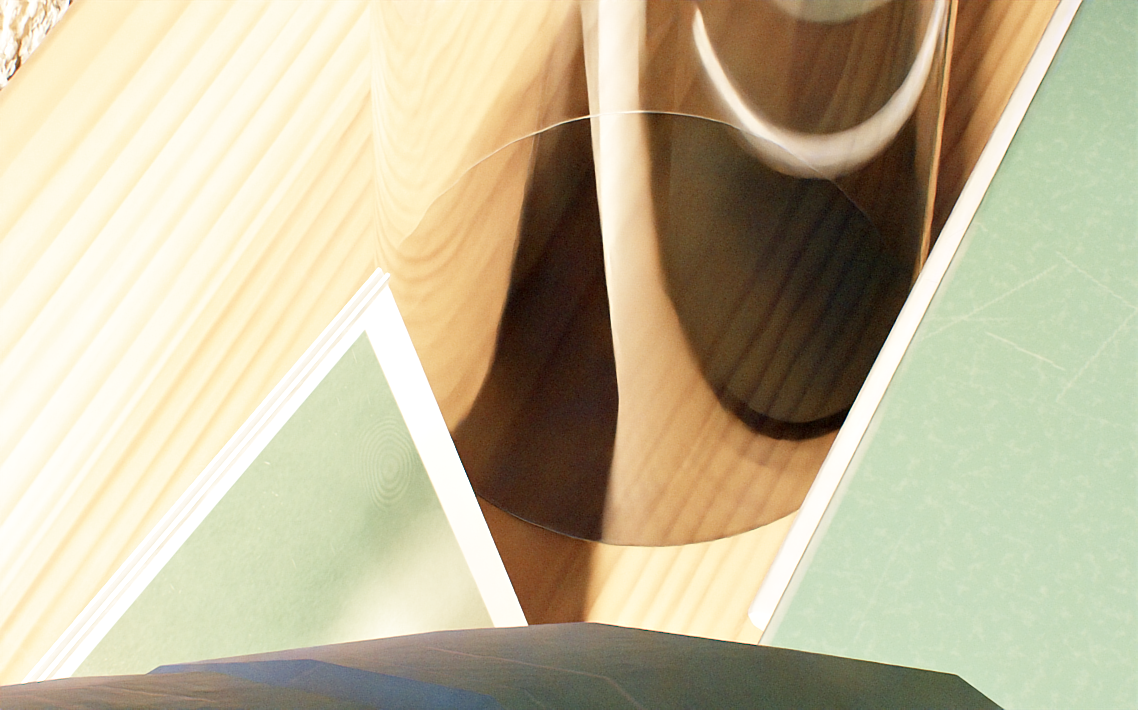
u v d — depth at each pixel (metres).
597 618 0.316
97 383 0.336
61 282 0.346
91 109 0.364
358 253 0.349
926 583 0.220
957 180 0.355
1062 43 0.257
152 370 0.338
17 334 0.341
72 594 0.318
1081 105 0.252
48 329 0.342
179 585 0.217
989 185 0.247
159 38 0.372
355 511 0.239
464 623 0.269
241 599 0.227
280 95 0.365
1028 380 0.233
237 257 0.348
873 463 0.227
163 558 0.213
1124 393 0.232
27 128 0.362
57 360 0.339
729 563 0.320
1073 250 0.241
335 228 0.351
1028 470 0.227
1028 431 0.229
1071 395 0.232
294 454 0.225
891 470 0.227
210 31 0.373
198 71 0.368
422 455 0.246
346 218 0.352
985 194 0.246
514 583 0.319
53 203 0.354
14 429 0.332
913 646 0.217
